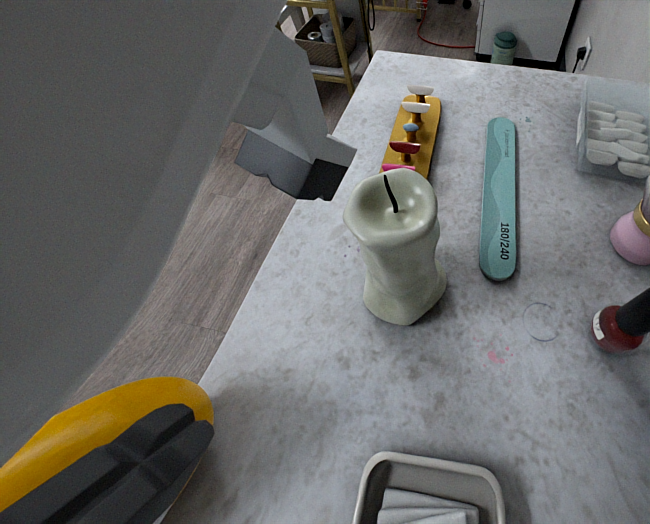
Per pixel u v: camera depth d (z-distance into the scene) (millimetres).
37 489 80
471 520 172
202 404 181
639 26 790
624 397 211
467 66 414
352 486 188
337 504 185
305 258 268
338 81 1478
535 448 197
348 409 209
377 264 168
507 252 264
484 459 194
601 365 222
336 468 192
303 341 232
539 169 319
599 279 256
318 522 183
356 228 155
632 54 803
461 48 1853
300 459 195
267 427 204
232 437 202
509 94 383
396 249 155
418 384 217
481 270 260
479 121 358
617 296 248
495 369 221
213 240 1177
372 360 225
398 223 164
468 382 217
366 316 242
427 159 318
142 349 980
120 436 87
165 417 90
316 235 280
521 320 239
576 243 274
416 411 208
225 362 224
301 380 218
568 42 1582
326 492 188
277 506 187
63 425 157
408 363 224
